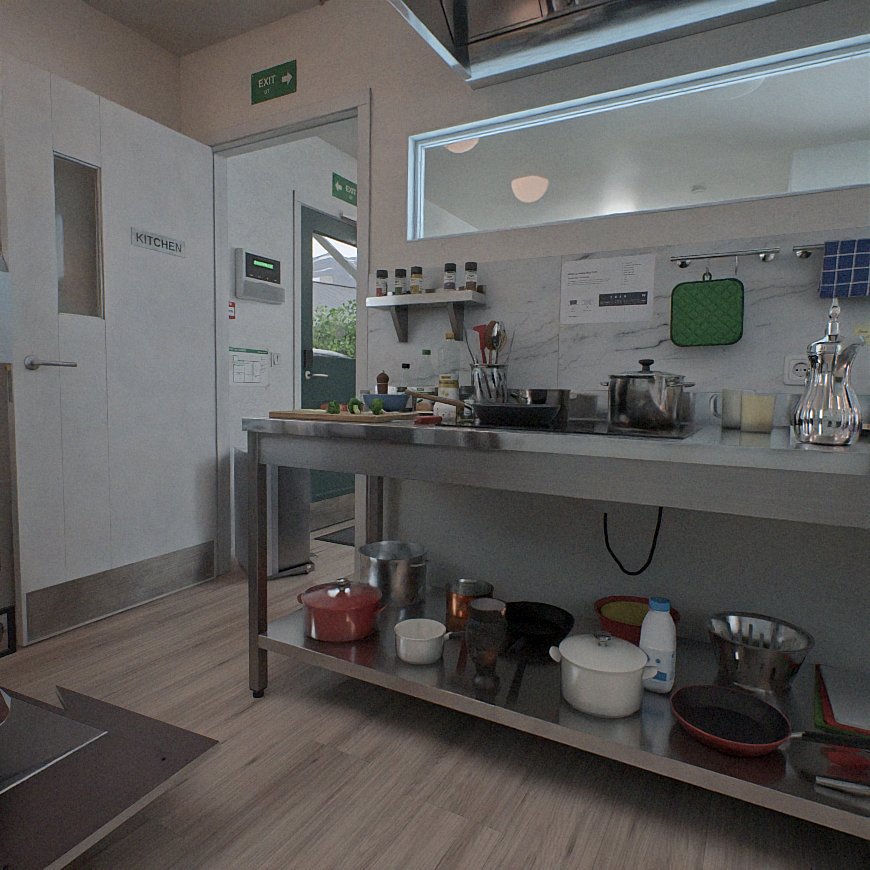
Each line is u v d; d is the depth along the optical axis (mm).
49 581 2160
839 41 1565
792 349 1647
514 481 1343
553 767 1489
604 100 1905
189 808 1323
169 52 2734
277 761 1493
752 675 1474
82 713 1329
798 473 1072
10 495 2249
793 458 1057
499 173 4207
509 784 1422
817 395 1151
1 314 973
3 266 983
